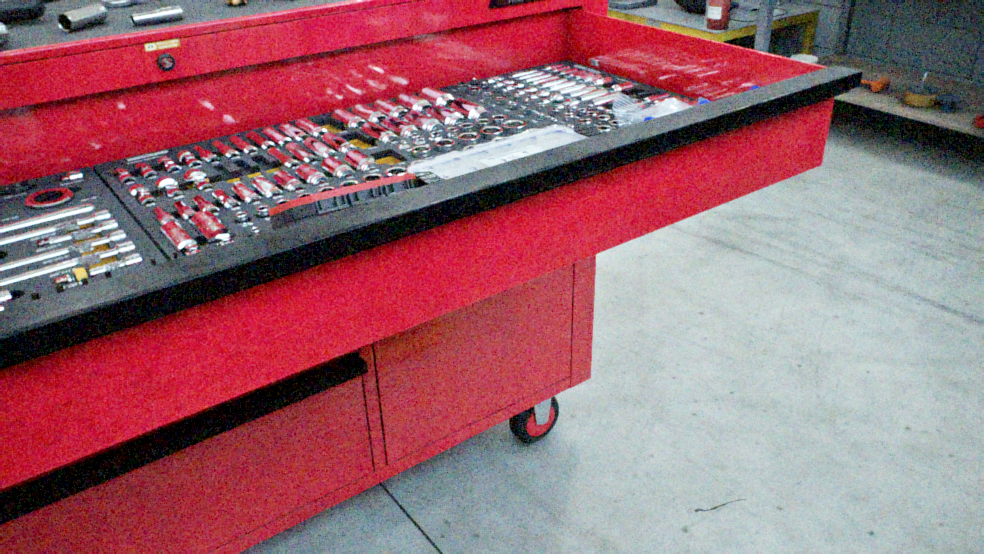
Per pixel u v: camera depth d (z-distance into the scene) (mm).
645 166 868
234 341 649
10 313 536
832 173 3200
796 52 4231
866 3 3851
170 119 1050
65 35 1002
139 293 555
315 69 1143
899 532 1605
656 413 1938
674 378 2056
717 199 971
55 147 982
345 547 1598
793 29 4204
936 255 2597
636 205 884
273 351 675
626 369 2094
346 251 643
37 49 915
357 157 994
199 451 1251
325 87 1163
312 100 1159
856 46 3957
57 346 535
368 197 754
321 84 1157
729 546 1582
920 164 3264
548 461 1800
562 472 1769
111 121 1008
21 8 1052
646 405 1965
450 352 1496
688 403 1968
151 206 902
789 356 2130
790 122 1001
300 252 618
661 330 2249
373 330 731
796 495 1697
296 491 1401
